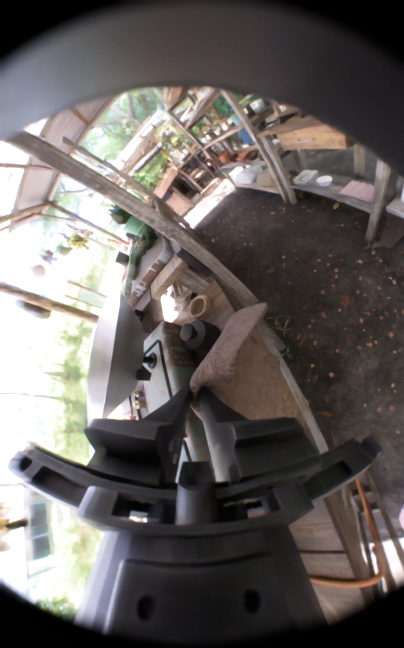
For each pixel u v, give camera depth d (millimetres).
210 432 69
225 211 1887
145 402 364
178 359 267
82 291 2796
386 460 245
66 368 7336
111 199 171
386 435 303
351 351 597
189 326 257
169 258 366
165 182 2168
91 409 189
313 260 895
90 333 8414
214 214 2069
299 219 1036
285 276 1038
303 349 817
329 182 610
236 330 122
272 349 728
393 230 377
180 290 1436
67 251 964
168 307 2050
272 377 179
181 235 276
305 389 726
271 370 182
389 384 386
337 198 602
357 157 379
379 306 517
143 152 2435
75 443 4458
